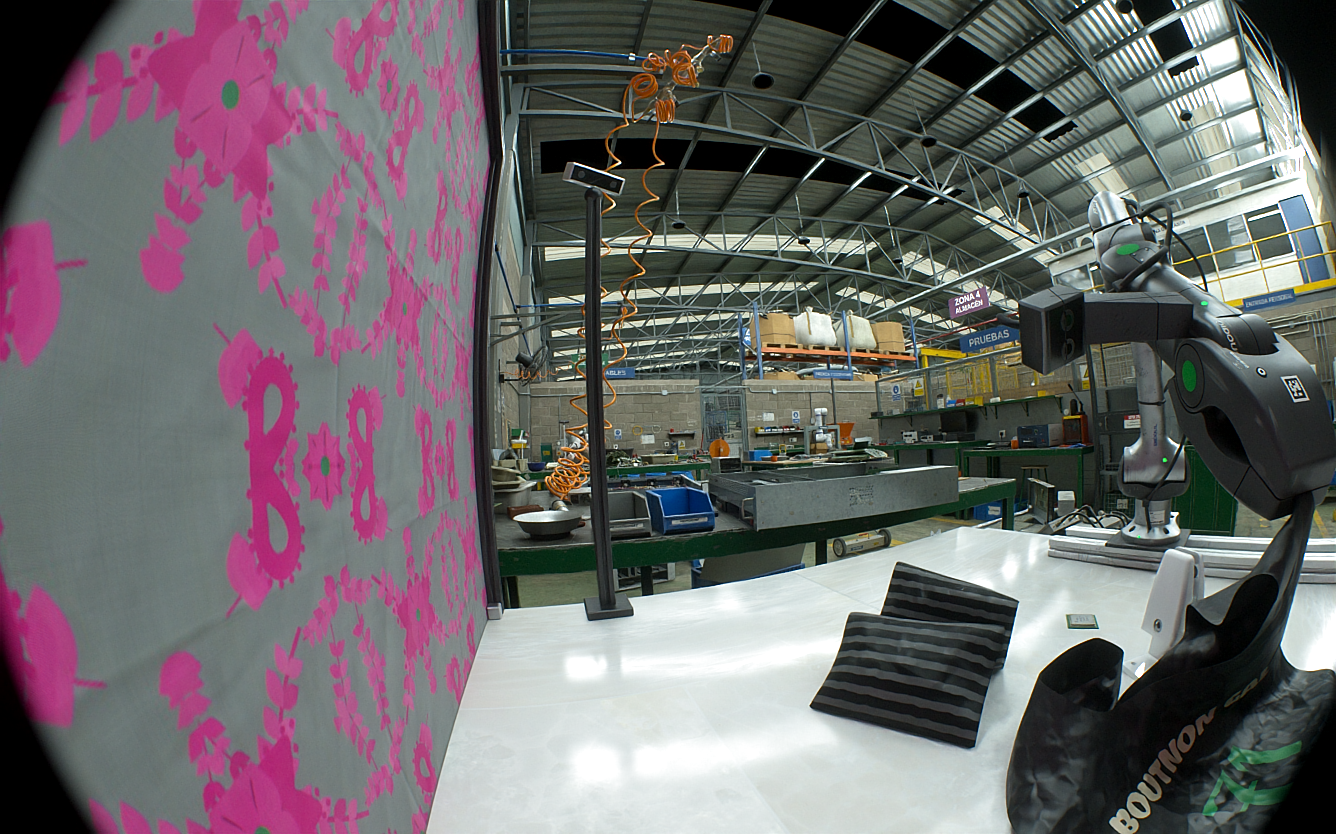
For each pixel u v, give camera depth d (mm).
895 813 154
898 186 9043
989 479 1182
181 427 58
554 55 4215
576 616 511
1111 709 131
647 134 6517
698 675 355
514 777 207
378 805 110
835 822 159
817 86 5468
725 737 258
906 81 4937
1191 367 116
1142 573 323
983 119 5799
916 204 10004
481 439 520
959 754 186
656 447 9159
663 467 3815
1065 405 3321
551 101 5154
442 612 296
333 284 144
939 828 131
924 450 5526
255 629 78
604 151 6799
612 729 272
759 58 4788
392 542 214
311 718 92
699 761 232
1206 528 1416
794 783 199
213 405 72
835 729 249
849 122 6451
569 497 1316
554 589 2984
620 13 3695
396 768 142
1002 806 127
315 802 71
